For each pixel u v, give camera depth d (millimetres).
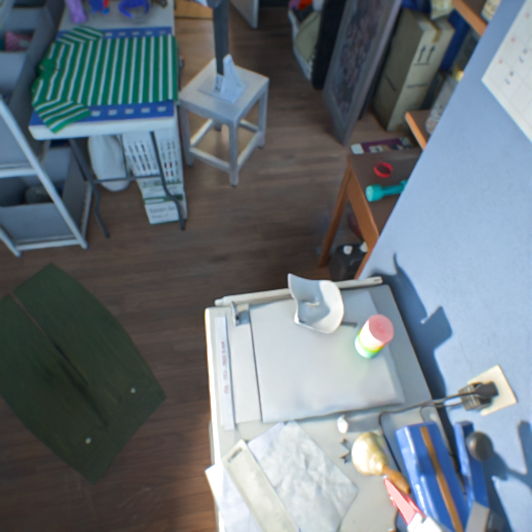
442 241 837
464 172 744
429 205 874
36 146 1528
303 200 2235
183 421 1531
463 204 756
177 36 3233
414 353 956
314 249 2039
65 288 1837
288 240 2066
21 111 1417
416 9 2075
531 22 559
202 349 1702
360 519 754
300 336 902
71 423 1500
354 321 931
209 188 2257
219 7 1682
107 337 1706
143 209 2144
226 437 826
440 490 722
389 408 875
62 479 1402
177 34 3252
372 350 840
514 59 595
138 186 2242
